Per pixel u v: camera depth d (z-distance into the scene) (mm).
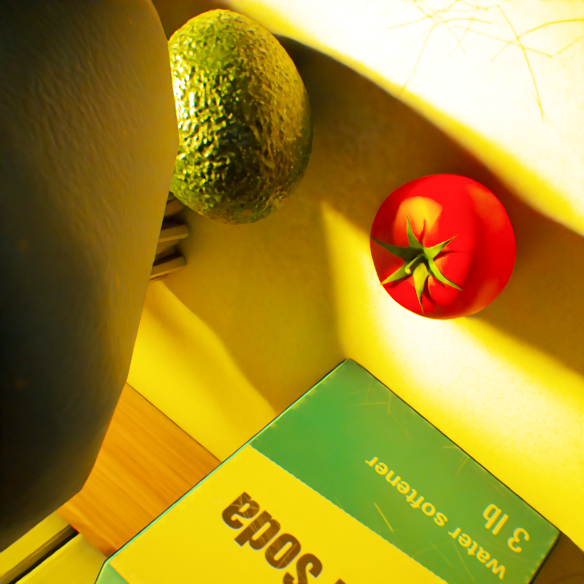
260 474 385
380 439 422
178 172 355
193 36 363
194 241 486
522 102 347
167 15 432
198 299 504
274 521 371
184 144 348
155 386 561
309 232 437
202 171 348
